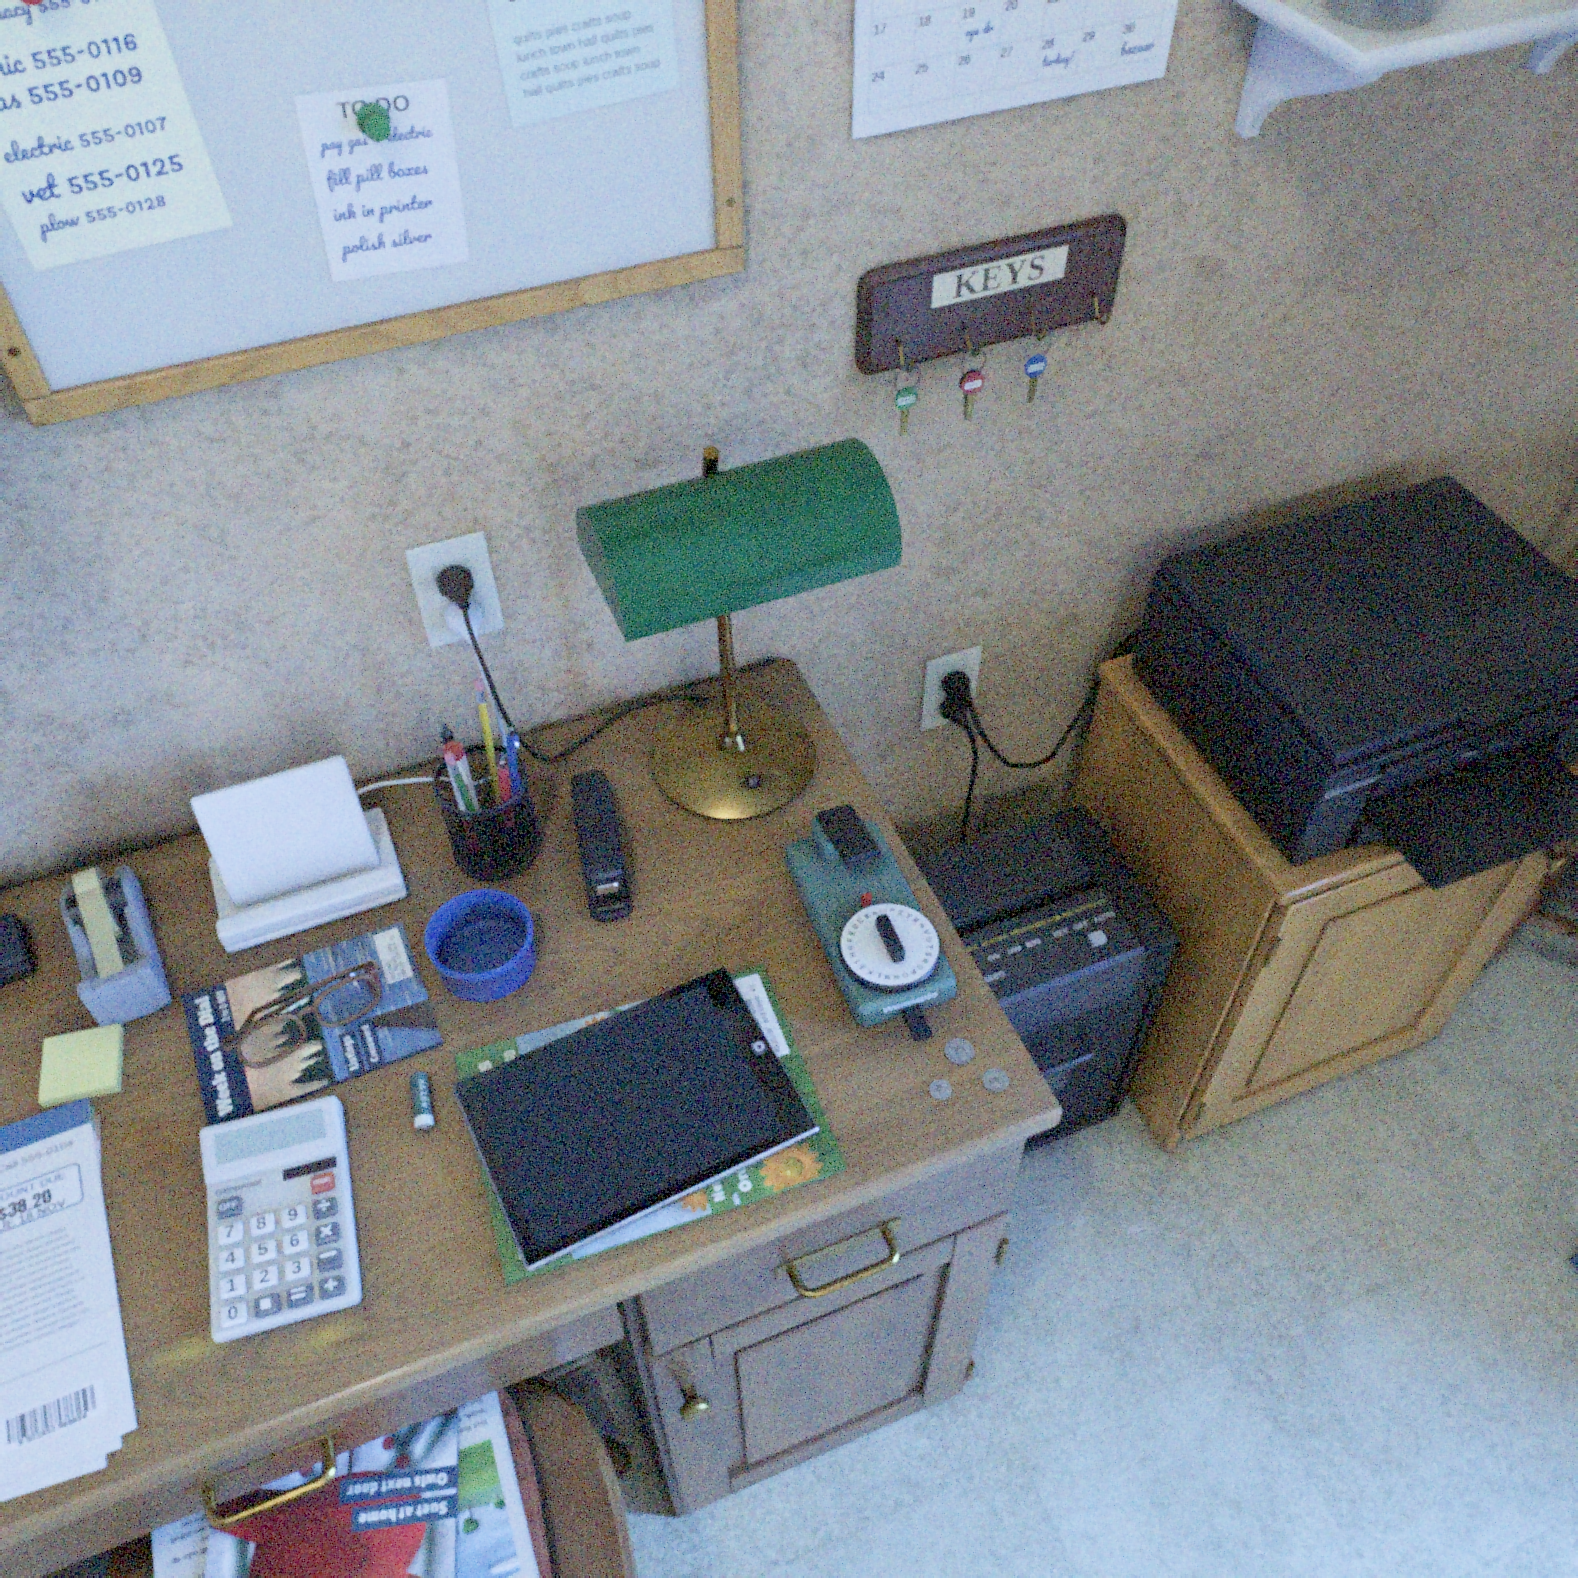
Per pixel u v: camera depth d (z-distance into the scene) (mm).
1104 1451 1675
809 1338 1303
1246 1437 1684
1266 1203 1874
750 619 1429
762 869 1289
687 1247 1059
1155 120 1192
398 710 1333
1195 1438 1683
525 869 1288
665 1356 1191
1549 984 2090
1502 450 1725
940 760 1730
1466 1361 1739
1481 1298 1789
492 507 1211
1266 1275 1811
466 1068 1152
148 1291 1040
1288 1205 1871
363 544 1187
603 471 1229
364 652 1269
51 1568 1013
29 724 1186
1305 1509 1632
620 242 1074
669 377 1187
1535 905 1833
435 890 1277
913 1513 1633
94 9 838
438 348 1087
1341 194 1331
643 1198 1068
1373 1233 1846
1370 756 1359
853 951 1174
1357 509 1567
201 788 1308
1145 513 1549
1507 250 1474
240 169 933
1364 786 1385
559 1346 1084
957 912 1647
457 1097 1126
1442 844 1410
